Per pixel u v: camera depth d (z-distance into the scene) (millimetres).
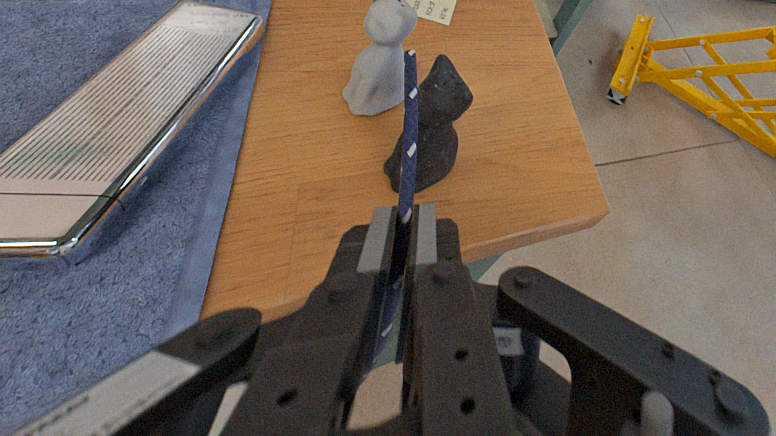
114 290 205
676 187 1339
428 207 130
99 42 272
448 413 59
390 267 124
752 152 1637
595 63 1591
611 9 1906
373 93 305
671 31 2007
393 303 125
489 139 349
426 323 75
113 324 198
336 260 106
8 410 180
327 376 63
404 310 99
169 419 66
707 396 72
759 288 1214
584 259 1041
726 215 1350
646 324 1000
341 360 66
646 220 1202
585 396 79
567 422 80
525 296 91
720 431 66
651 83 1658
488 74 397
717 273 1185
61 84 250
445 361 67
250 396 60
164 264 216
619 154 1330
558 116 400
